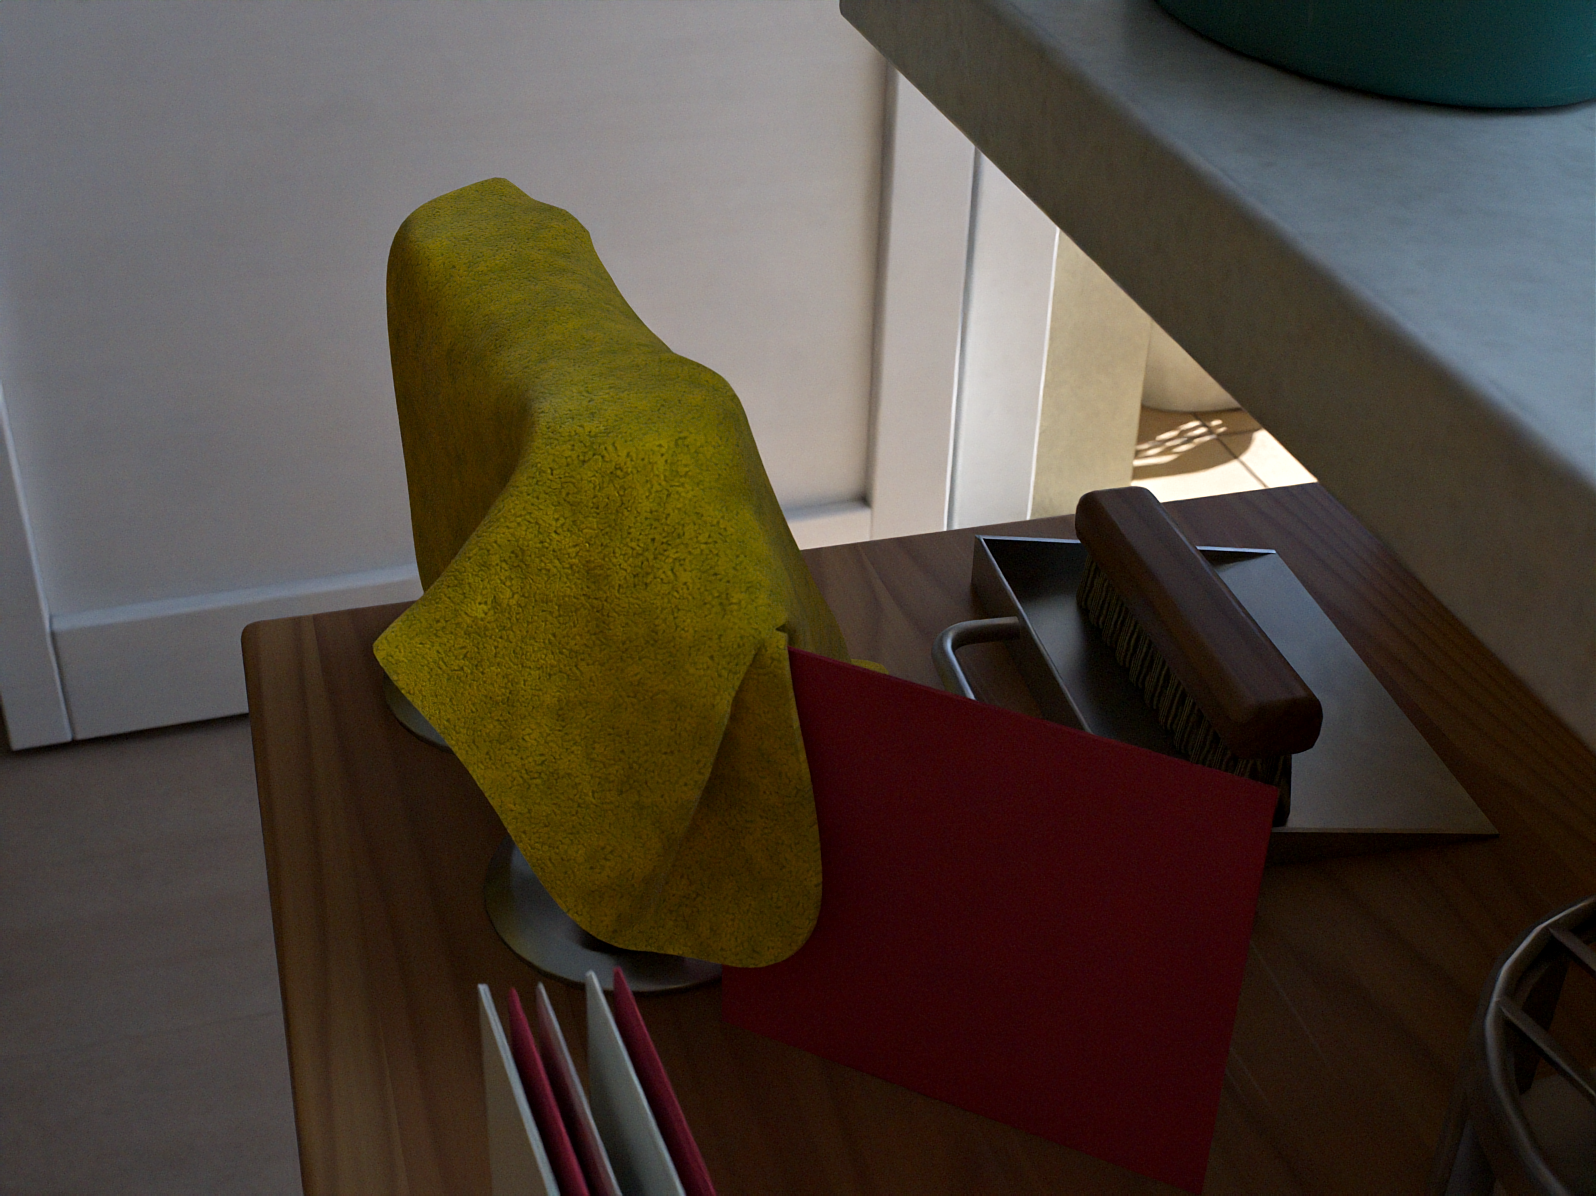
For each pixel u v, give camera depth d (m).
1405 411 0.327
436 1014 0.483
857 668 0.413
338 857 0.530
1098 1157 0.450
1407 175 0.384
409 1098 0.460
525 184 1.464
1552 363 0.316
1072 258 1.774
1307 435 0.358
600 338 0.468
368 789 0.555
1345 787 0.565
